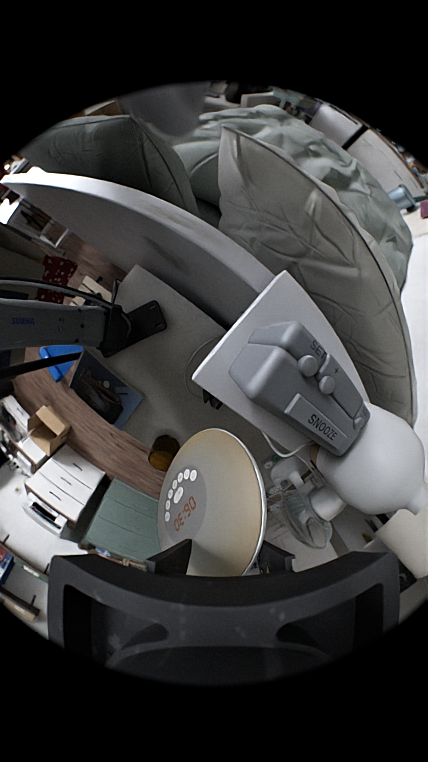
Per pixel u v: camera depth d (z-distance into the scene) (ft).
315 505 0.975
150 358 1.175
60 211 0.468
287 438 0.543
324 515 0.872
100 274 2.743
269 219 0.359
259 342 0.319
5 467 1.891
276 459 1.527
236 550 0.210
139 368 1.189
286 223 0.336
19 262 0.469
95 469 4.268
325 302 0.544
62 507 2.305
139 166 0.256
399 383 0.452
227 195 0.359
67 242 2.197
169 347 1.165
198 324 1.134
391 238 1.011
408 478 0.172
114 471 4.448
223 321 1.263
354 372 0.492
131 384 1.215
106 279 2.812
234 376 0.345
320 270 0.417
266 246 0.522
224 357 0.436
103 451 4.170
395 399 0.530
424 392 0.836
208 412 1.349
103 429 3.939
